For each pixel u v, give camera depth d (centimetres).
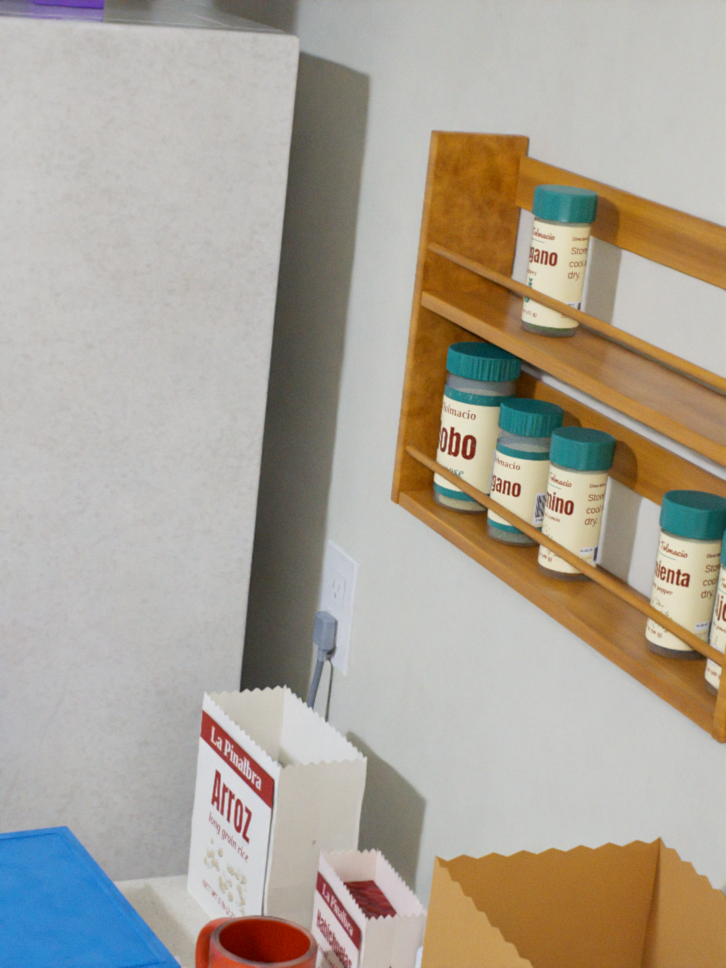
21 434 192.8
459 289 172.8
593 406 163.3
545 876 143.0
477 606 181.3
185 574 203.4
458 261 165.7
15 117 184.2
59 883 184.2
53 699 201.8
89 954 173.1
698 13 149.0
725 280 145.6
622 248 158.9
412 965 174.3
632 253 157.7
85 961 172.0
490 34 177.1
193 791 210.7
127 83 187.2
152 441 198.1
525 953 144.3
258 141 193.6
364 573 202.2
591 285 163.1
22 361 190.9
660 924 145.9
